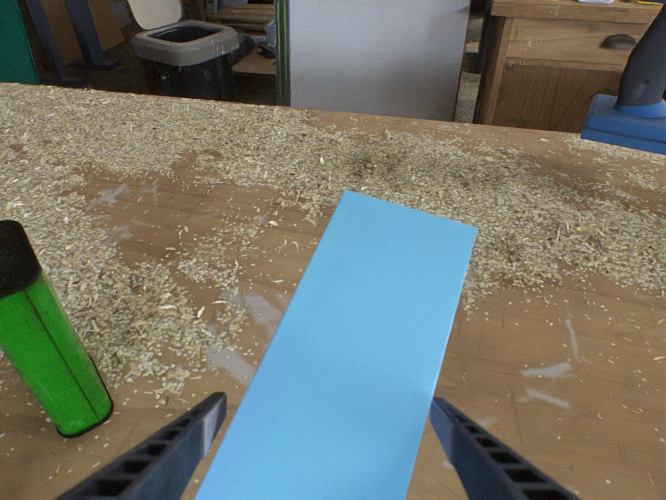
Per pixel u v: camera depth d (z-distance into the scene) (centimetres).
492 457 12.5
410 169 56.3
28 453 29.8
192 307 39.5
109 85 328.2
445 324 17.9
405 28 182.7
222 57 219.0
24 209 50.7
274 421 15.9
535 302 39.5
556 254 44.3
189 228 48.1
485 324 37.7
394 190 53.0
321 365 17.0
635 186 53.4
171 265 43.7
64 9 361.5
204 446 14.8
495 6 139.2
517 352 35.5
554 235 46.1
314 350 17.3
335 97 201.8
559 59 148.8
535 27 144.9
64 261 43.6
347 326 17.8
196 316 38.7
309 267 19.3
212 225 48.5
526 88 190.0
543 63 150.8
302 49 195.7
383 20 183.2
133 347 36.2
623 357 35.0
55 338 26.0
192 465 13.9
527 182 54.2
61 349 26.6
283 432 15.7
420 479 28.3
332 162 58.1
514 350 35.7
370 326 17.8
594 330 37.1
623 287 40.7
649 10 130.7
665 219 48.4
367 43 188.6
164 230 47.9
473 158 58.3
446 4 175.6
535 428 30.7
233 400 32.6
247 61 295.6
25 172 57.2
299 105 207.2
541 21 143.6
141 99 74.5
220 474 15.0
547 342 36.2
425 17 179.3
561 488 10.3
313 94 203.5
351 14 184.9
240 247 45.6
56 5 351.6
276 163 58.2
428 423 31.1
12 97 75.7
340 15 186.0
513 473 11.4
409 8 179.1
